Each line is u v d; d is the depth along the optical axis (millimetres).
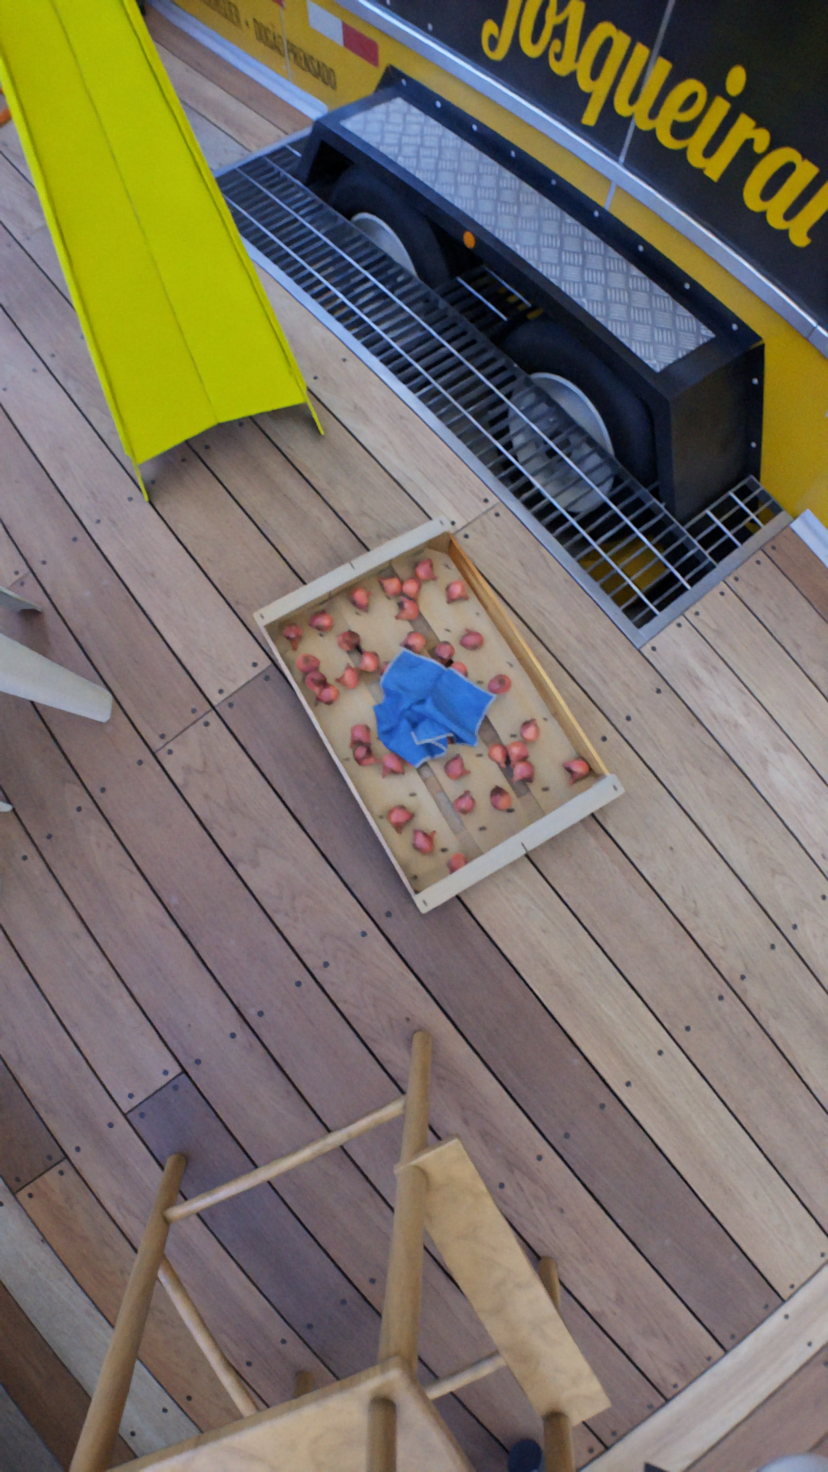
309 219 1239
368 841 973
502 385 1290
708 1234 847
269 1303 837
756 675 1020
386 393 1133
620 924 944
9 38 422
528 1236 854
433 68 991
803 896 948
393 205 1137
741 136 696
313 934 946
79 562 1072
